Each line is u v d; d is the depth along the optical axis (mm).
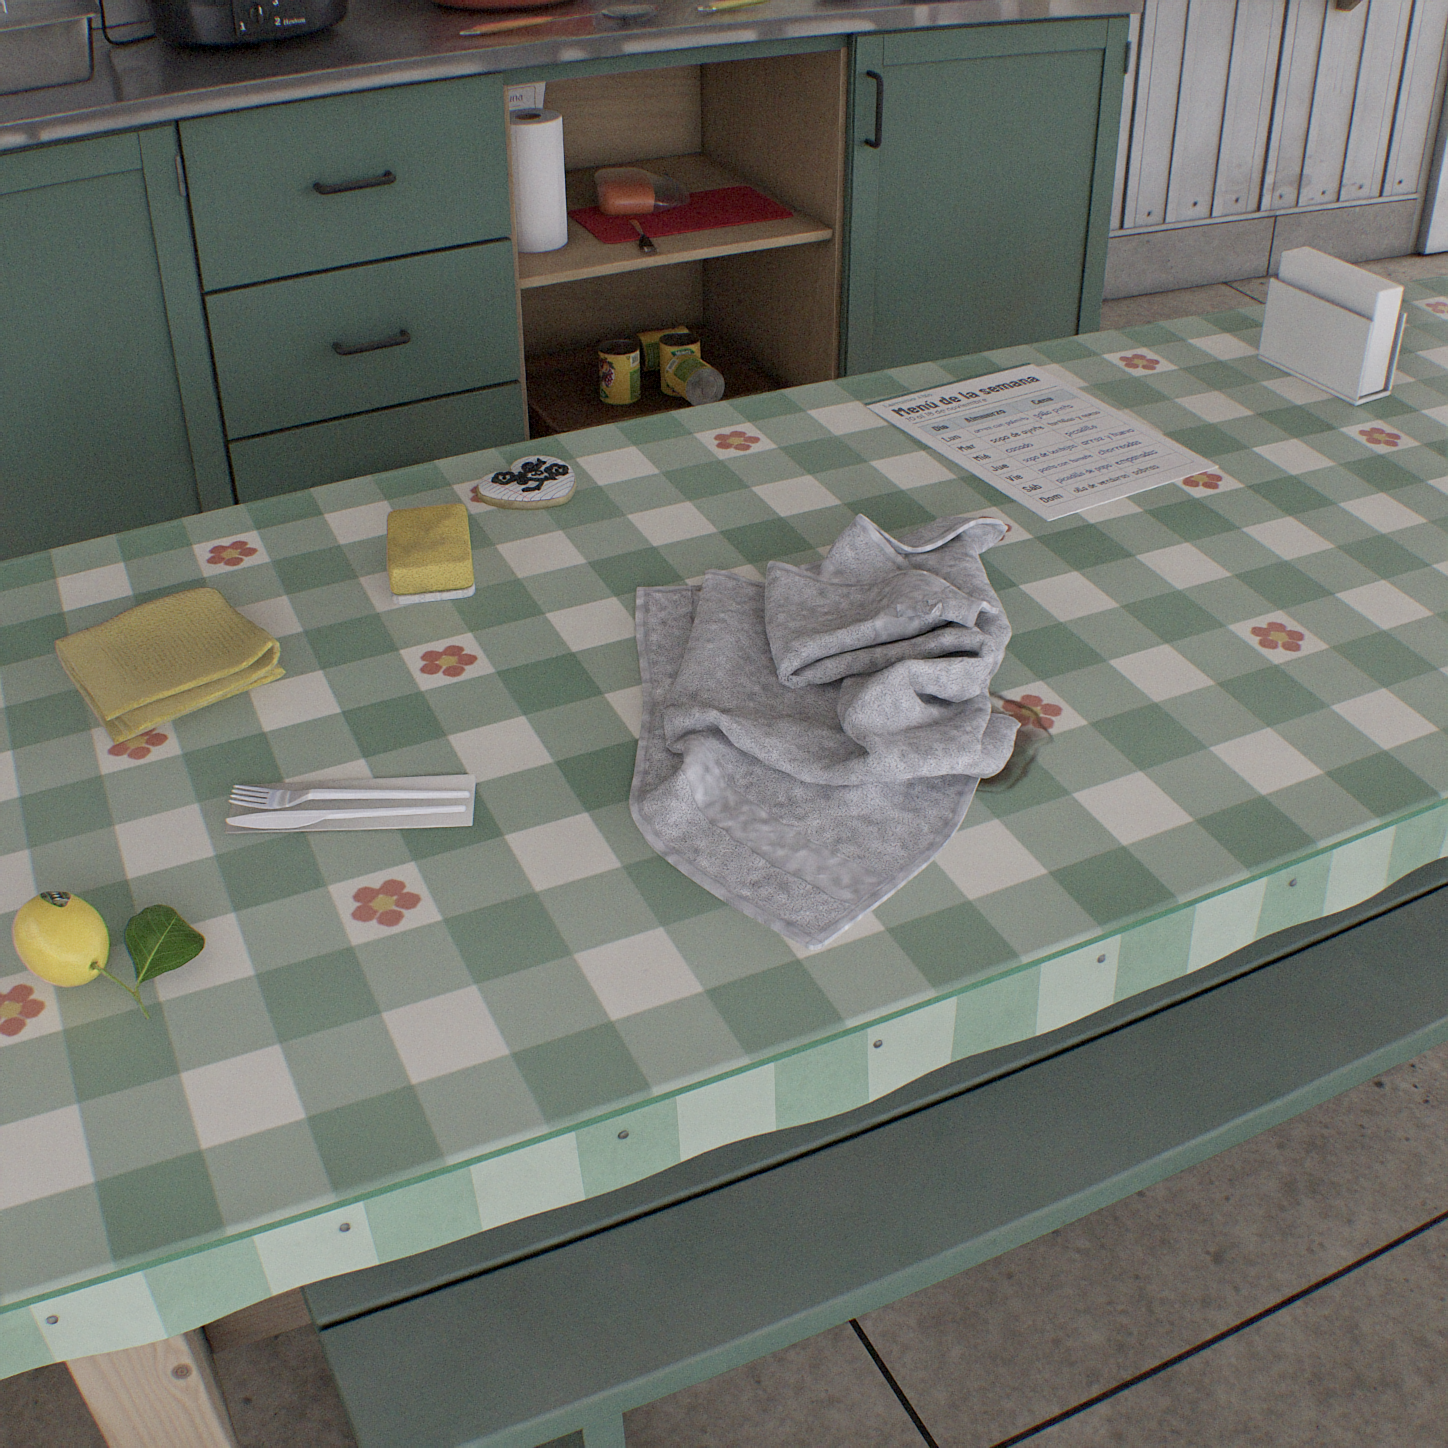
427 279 2503
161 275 2308
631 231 2794
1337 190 4033
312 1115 873
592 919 1004
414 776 1122
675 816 1071
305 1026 928
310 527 1414
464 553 1305
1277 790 1104
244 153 2269
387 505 1445
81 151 2159
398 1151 853
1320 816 1080
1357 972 1390
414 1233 860
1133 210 3780
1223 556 1368
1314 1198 1716
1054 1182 1212
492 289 2560
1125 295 3909
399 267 2472
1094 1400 1525
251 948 981
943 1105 1278
